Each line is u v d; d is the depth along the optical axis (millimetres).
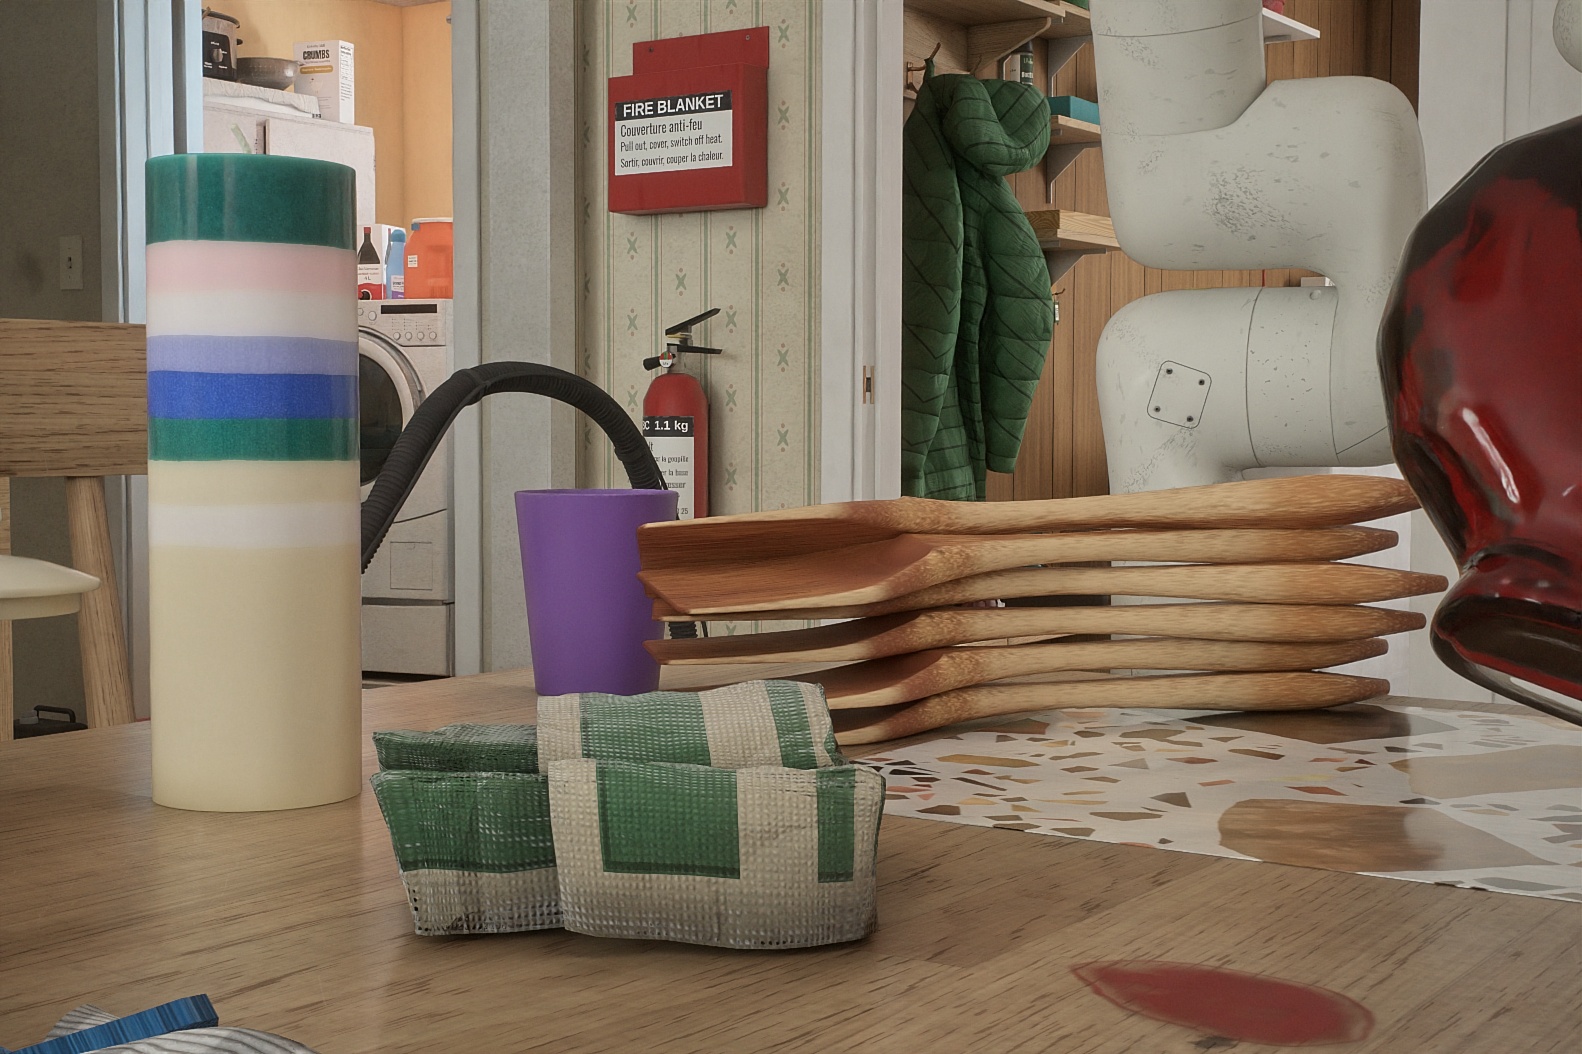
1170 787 688
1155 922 504
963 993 441
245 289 638
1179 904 523
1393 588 837
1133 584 834
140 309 4372
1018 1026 417
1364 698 878
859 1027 416
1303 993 440
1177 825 623
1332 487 833
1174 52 1034
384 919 506
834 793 469
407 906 519
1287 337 1076
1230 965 465
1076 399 5221
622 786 469
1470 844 597
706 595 767
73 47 4413
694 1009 429
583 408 2241
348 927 498
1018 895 532
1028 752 760
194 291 639
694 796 468
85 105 4399
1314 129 1027
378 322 6754
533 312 3599
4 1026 417
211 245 637
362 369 7185
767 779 469
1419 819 634
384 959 468
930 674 791
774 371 3443
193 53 4454
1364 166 1018
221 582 641
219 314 638
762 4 3429
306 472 648
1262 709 864
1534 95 2668
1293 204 1034
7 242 4564
